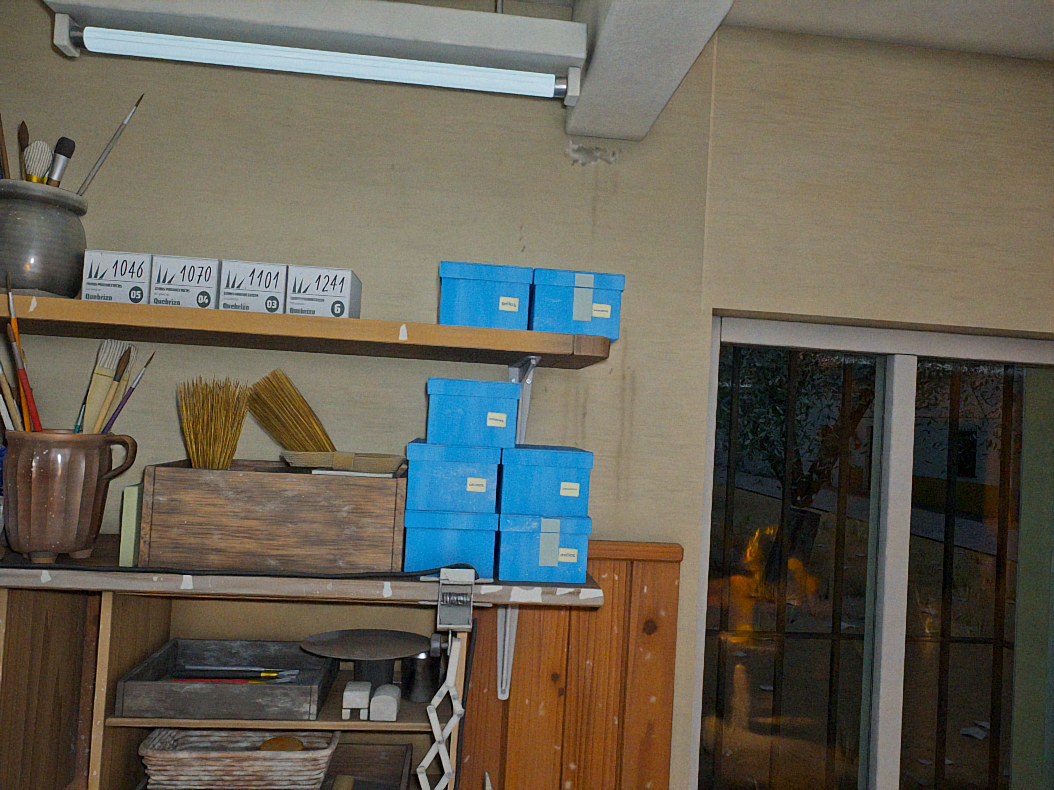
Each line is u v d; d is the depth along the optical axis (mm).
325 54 897
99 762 883
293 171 1130
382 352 1040
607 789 1144
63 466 854
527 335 895
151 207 1108
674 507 1177
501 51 898
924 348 1310
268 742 1008
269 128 1128
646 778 1150
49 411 1087
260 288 909
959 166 1238
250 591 857
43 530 851
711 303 1190
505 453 919
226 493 882
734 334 1276
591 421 1167
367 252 1138
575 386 1165
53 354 1089
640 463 1173
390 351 1014
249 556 883
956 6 1116
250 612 1091
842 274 1214
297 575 869
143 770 1013
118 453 1095
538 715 1136
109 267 892
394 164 1145
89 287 889
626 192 1181
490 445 922
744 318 1279
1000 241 1243
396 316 1140
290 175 1129
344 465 916
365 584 870
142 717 897
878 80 1228
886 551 1295
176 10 854
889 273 1222
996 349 1323
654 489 1174
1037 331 1247
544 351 899
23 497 846
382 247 1141
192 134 1116
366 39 887
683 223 1189
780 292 1202
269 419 937
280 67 901
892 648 1291
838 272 1213
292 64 897
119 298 892
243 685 909
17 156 1091
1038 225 1250
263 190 1125
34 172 859
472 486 917
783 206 1206
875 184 1223
